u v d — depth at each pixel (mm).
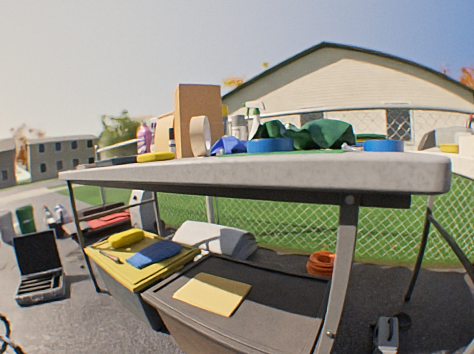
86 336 633
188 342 580
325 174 211
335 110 1154
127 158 541
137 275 717
